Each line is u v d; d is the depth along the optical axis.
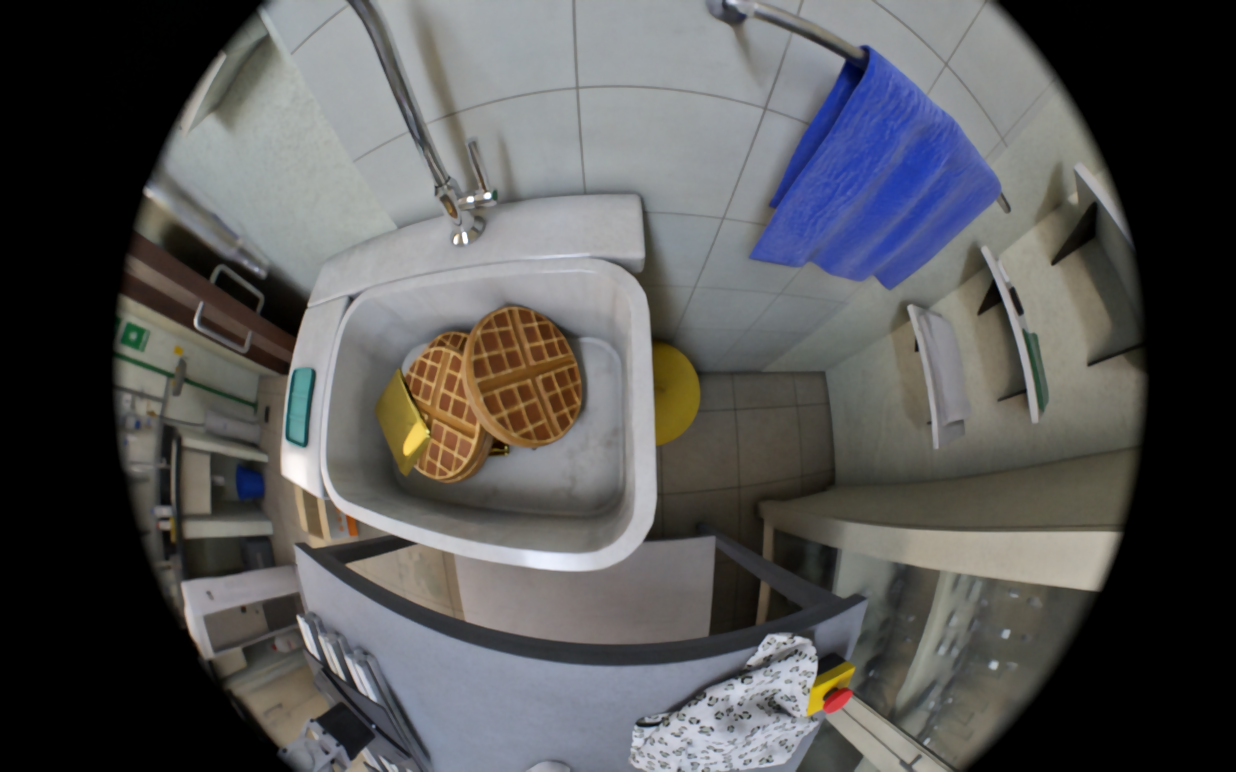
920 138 0.101
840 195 0.203
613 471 0.419
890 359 0.769
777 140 0.246
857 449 0.937
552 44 0.138
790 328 0.770
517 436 0.310
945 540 0.200
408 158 0.224
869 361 0.890
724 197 0.356
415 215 0.325
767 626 0.251
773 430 1.116
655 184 0.340
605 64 0.170
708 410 1.130
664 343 0.817
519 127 0.235
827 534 0.554
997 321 0.276
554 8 0.096
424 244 0.321
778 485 1.052
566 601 0.708
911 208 0.190
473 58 0.129
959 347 0.437
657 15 0.111
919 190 0.149
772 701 0.161
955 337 0.451
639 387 0.278
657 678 0.190
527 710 0.159
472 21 0.085
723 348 0.922
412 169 0.244
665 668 0.196
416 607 0.230
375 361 0.366
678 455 1.077
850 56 0.068
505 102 0.197
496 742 0.119
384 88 0.112
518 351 0.346
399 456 0.316
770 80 0.167
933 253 0.236
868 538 0.404
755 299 0.628
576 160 0.296
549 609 0.694
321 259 0.321
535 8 0.092
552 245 0.320
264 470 0.787
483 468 0.408
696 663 0.198
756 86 0.180
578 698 0.175
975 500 0.218
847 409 1.027
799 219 0.254
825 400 1.161
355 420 0.308
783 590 0.378
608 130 0.256
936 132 0.081
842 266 0.319
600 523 0.343
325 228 0.259
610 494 0.409
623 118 0.240
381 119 0.149
